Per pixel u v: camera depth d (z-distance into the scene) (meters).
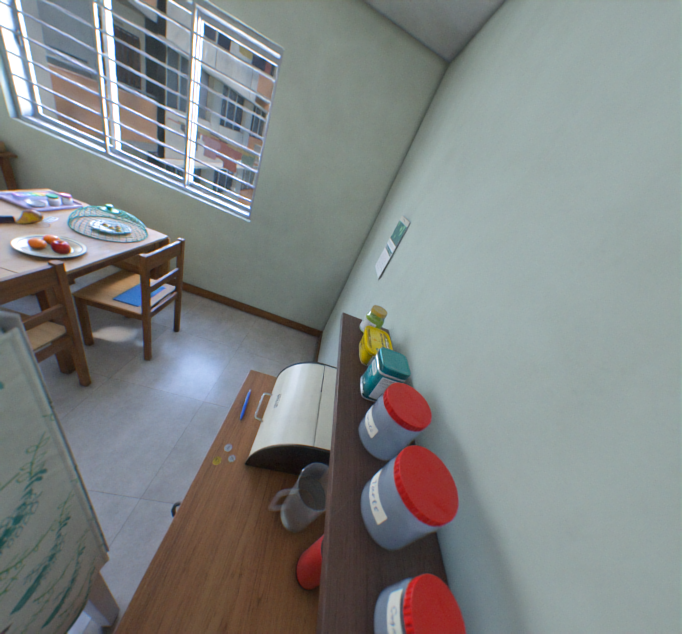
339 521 0.354
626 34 0.402
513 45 0.789
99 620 0.793
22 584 0.308
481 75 0.965
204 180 2.016
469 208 0.679
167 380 1.704
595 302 0.304
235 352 2.158
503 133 0.653
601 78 0.417
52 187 1.998
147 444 1.369
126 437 1.354
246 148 1.895
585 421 0.271
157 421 1.479
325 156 1.879
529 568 0.271
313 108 1.721
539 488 0.289
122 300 1.538
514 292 0.428
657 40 0.349
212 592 0.540
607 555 0.222
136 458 1.301
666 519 0.199
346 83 1.649
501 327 0.427
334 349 1.780
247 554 0.610
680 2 0.338
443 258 0.717
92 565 0.510
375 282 1.361
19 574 0.297
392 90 1.668
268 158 1.886
